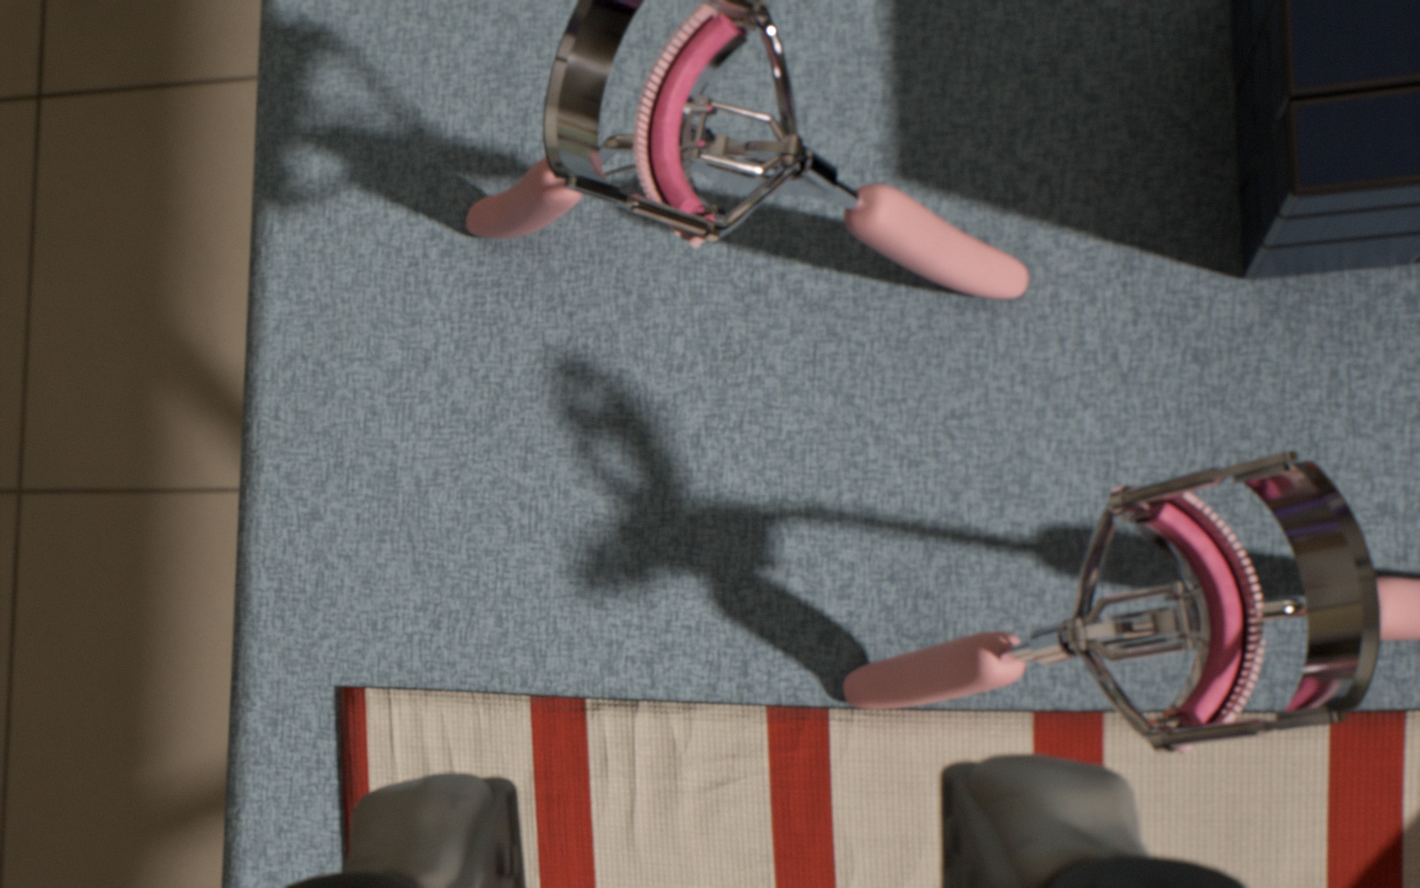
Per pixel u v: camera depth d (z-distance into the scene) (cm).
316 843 41.8
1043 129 37.4
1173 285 36.5
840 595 38.3
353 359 42.2
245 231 138.7
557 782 39.9
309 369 42.6
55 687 141.9
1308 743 35.1
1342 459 35.3
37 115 145.3
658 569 39.6
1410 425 34.9
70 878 140.6
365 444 42.0
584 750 39.8
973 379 37.6
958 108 38.0
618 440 40.0
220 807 136.7
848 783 37.9
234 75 139.7
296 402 42.6
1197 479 27.4
